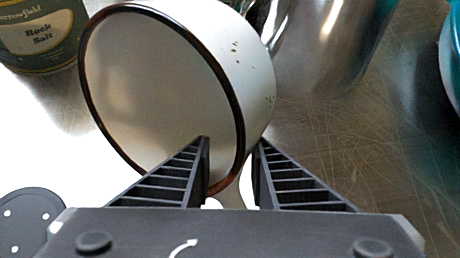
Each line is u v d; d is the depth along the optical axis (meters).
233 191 0.198
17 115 0.356
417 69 0.378
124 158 0.216
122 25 0.194
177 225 0.079
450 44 0.334
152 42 0.221
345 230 0.077
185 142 0.228
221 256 0.069
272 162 0.155
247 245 0.072
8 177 0.330
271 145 0.179
